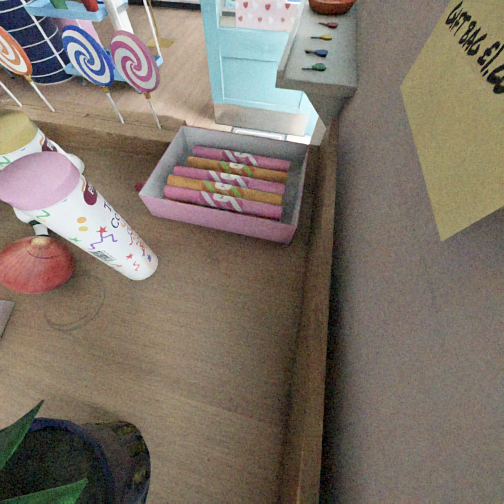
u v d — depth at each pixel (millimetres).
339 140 408
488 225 93
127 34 250
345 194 300
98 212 172
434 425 98
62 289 275
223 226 305
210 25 1343
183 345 243
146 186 299
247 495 186
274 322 255
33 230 319
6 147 161
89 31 2444
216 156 368
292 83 378
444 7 163
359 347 176
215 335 248
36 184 135
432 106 117
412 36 204
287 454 186
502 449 72
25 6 1719
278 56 1397
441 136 104
